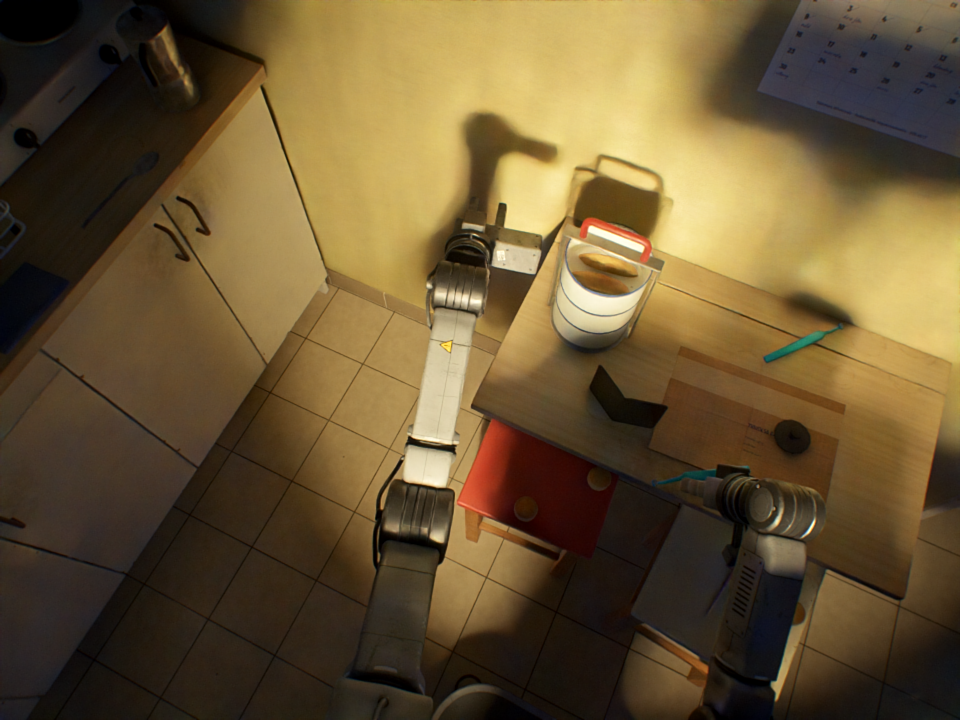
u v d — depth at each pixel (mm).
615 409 1123
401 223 1656
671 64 961
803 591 1337
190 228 1360
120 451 1445
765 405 1173
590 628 1725
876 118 890
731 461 1130
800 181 1032
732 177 1083
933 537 1831
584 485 1421
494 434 1466
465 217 948
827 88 885
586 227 1021
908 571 1064
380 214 1664
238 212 1488
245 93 1309
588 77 1043
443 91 1208
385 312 2101
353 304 2112
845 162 970
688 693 1665
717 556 1363
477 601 1749
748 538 859
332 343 2054
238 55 1382
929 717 1650
